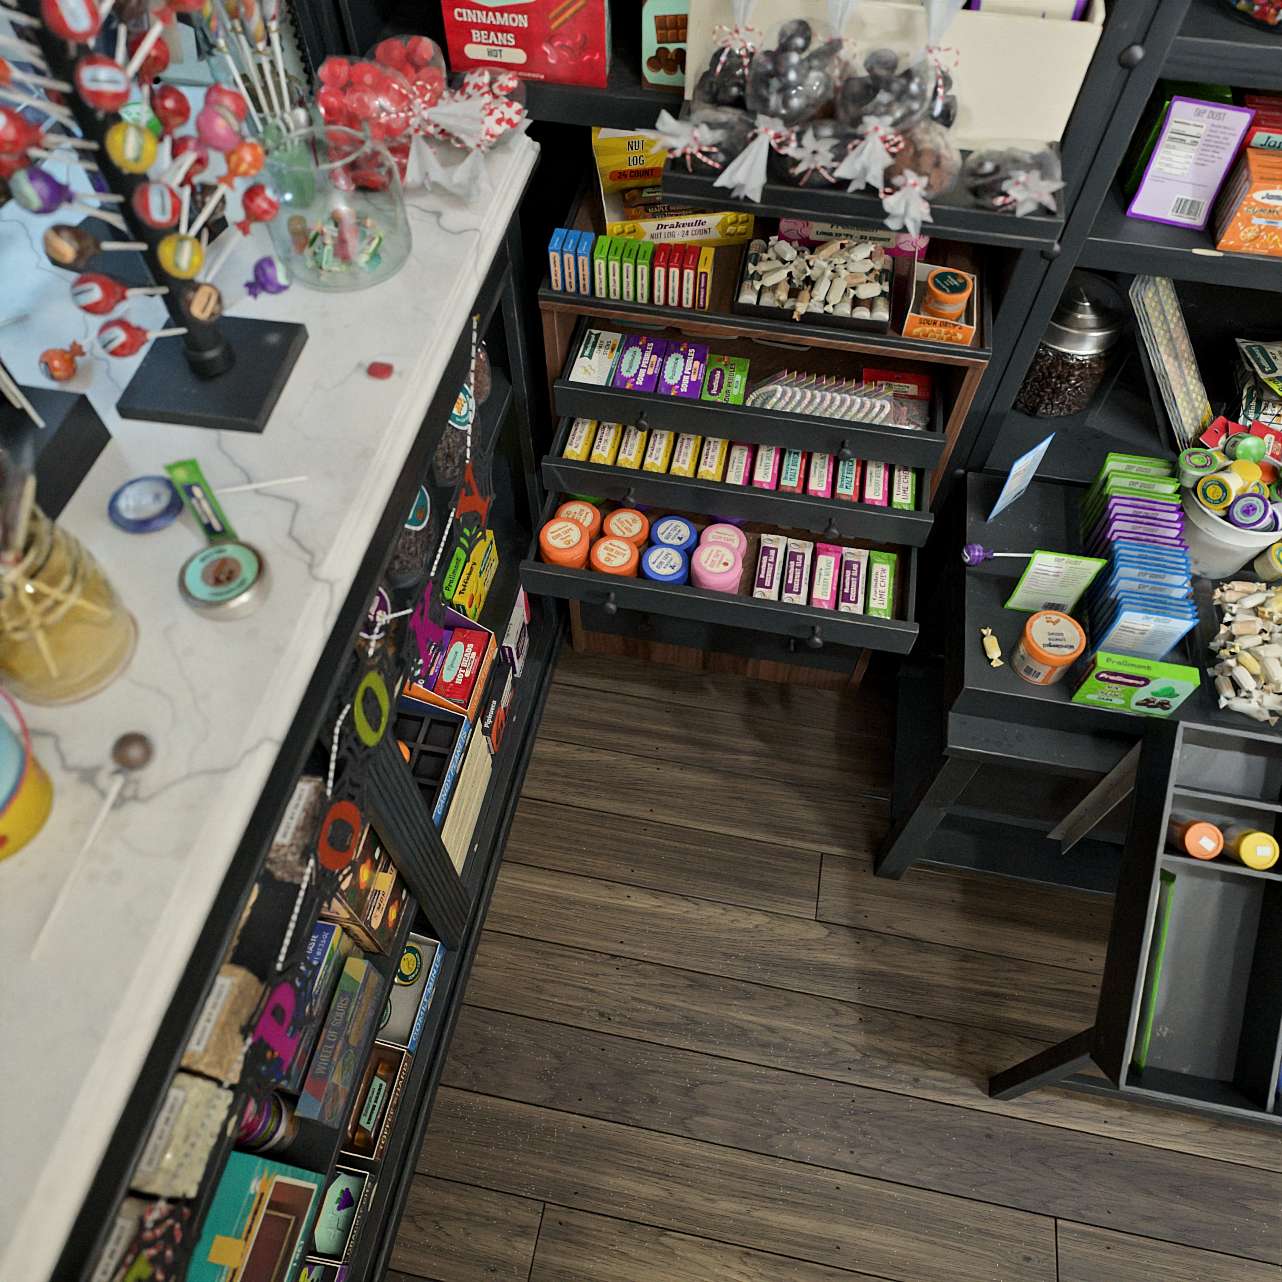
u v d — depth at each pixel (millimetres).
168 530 821
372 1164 1434
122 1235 776
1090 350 1417
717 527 1387
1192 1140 1535
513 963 1673
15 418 814
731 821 1816
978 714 1310
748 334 1247
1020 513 1420
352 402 905
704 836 1800
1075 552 1371
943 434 1293
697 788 1851
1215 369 1588
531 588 1347
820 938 1700
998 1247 1455
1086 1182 1502
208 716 726
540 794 1842
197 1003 753
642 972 1667
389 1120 1443
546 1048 1600
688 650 1943
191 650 757
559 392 1345
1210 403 1545
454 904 1523
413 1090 1488
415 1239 1454
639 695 1960
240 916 792
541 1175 1501
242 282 996
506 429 1564
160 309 973
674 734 1913
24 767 639
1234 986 1145
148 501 820
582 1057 1593
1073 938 1704
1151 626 1187
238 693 737
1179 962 1152
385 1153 1442
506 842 1780
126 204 753
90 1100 591
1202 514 1277
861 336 1218
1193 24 964
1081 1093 1570
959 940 1701
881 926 1713
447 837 1524
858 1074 1583
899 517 1292
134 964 629
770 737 1911
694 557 1298
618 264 1216
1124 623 1192
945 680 1366
